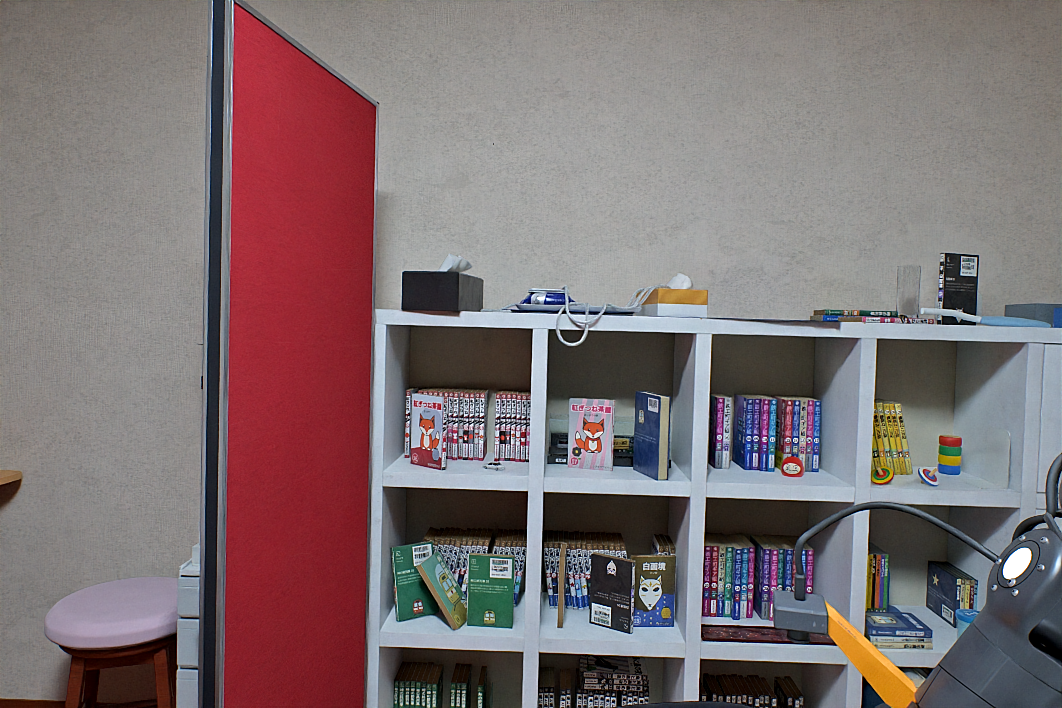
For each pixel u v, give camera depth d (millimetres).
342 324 1518
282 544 1309
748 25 1977
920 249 1984
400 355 1891
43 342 2051
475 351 2008
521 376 2007
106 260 2040
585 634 1755
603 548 1903
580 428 1826
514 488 1720
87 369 2050
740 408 1923
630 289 2007
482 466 1798
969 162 1974
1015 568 470
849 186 1984
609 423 1803
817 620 517
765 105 1983
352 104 1529
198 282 2035
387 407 1757
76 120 2030
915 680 1688
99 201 2035
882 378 1984
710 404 1944
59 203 2038
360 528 1641
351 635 1613
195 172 2026
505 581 1774
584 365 2002
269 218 1232
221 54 1105
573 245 2007
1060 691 445
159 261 2036
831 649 1713
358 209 1575
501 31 1994
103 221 2037
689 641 1720
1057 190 1971
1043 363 1685
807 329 1691
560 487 1717
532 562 1724
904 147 1977
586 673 1911
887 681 511
